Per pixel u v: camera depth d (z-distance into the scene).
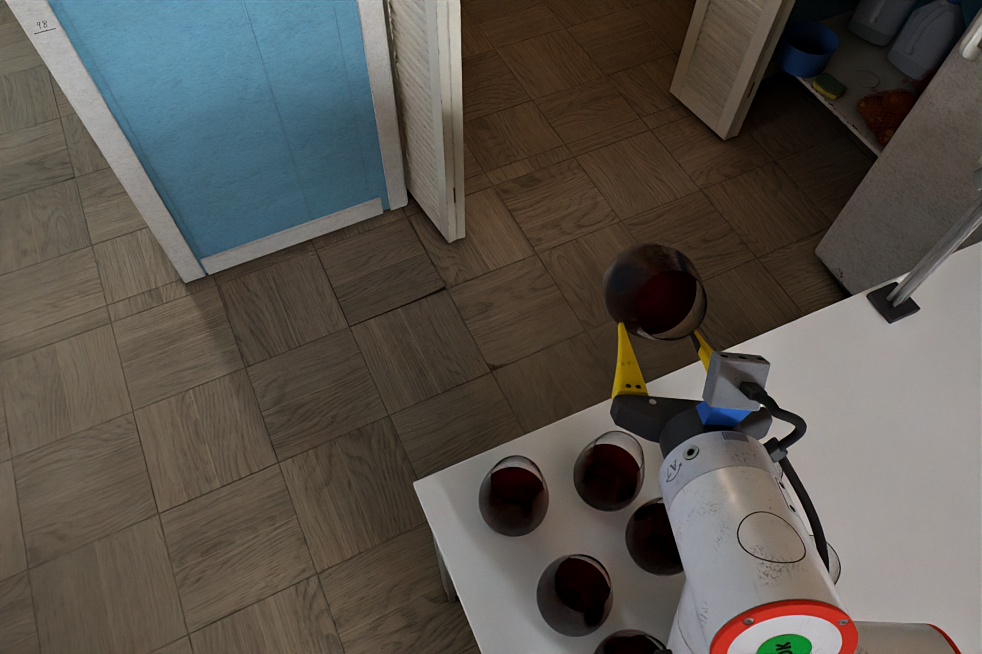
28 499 1.747
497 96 2.520
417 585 1.660
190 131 1.694
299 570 1.672
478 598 0.914
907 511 0.983
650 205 2.272
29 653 1.570
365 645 1.591
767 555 0.390
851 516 0.978
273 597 1.640
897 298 1.131
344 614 1.624
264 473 1.792
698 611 0.408
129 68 1.505
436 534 0.955
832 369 1.096
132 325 2.008
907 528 0.971
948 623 0.909
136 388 1.907
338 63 1.729
